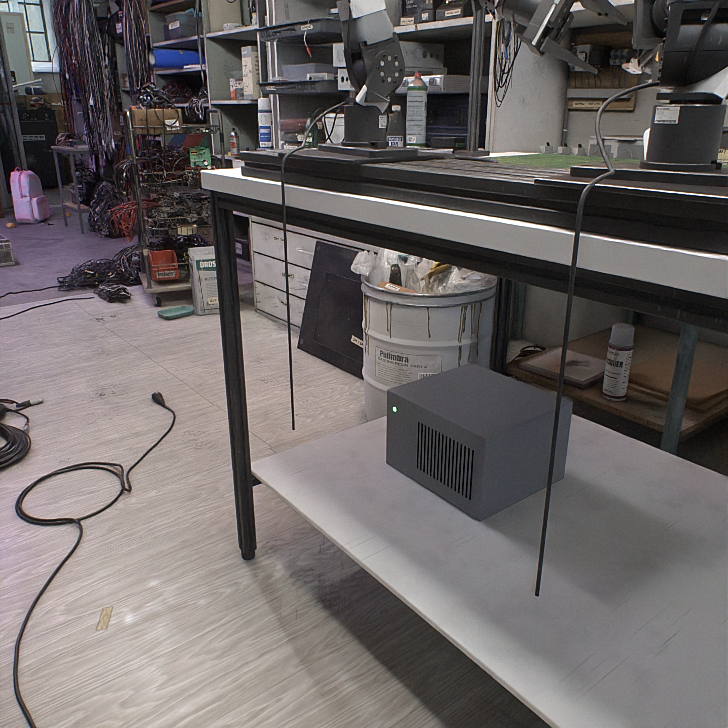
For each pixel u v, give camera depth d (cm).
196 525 164.0
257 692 117.3
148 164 343.0
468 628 100.6
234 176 113.1
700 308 56.1
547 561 115.4
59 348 284.1
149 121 314.2
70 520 164.2
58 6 507.1
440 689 117.9
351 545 119.7
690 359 157.0
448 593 107.9
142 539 158.7
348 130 95.3
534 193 66.3
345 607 137.1
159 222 348.0
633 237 58.9
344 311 259.2
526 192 67.1
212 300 328.1
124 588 142.6
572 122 251.8
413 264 203.2
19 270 419.4
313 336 274.6
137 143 490.6
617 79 232.4
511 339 294.7
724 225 53.3
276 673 121.2
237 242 417.6
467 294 187.6
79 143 534.6
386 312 193.5
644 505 131.6
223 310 131.7
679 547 119.1
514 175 75.1
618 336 177.5
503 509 130.0
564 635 99.3
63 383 248.2
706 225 54.4
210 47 389.1
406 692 117.3
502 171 77.0
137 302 350.7
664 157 60.1
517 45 214.0
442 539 121.3
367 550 118.3
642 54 95.4
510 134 237.9
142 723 111.4
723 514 128.7
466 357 195.9
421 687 118.3
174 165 342.6
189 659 124.3
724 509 130.3
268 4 328.7
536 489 135.5
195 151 334.2
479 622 101.8
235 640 128.7
